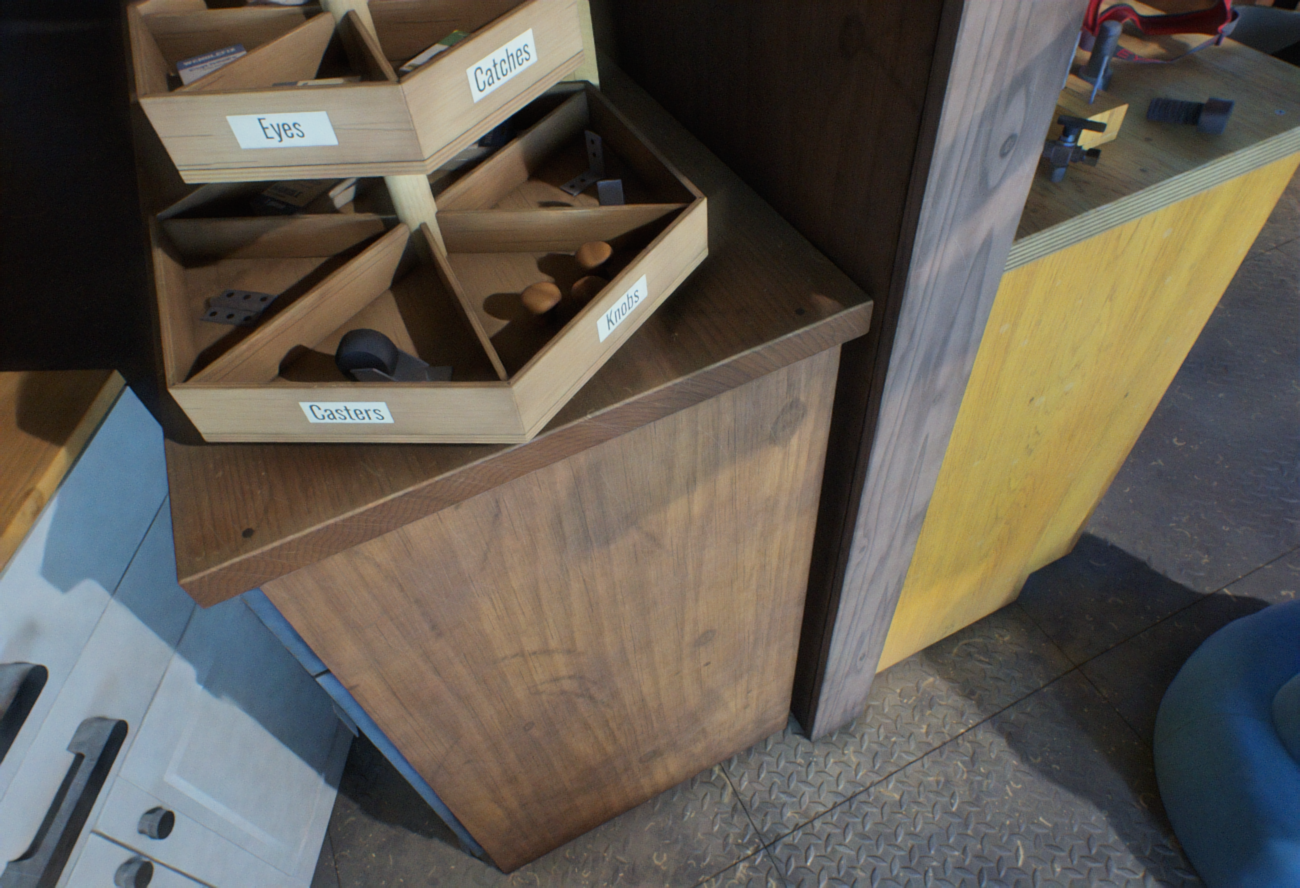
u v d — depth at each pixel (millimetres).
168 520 935
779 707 1248
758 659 1079
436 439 557
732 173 783
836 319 642
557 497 658
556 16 514
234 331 646
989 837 1199
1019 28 480
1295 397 1674
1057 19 488
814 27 586
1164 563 1459
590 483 664
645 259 586
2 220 2618
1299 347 1762
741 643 1019
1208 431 1639
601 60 966
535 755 979
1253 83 803
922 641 1368
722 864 1209
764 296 662
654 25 827
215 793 1014
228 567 540
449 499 589
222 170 488
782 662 1125
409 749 835
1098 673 1342
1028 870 1167
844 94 584
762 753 1308
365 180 778
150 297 740
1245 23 2020
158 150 921
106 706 840
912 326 640
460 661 763
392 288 664
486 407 527
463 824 1026
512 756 953
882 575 962
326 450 596
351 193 754
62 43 3553
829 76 592
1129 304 878
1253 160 749
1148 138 758
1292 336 1784
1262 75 811
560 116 756
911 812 1231
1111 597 1426
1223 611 1391
